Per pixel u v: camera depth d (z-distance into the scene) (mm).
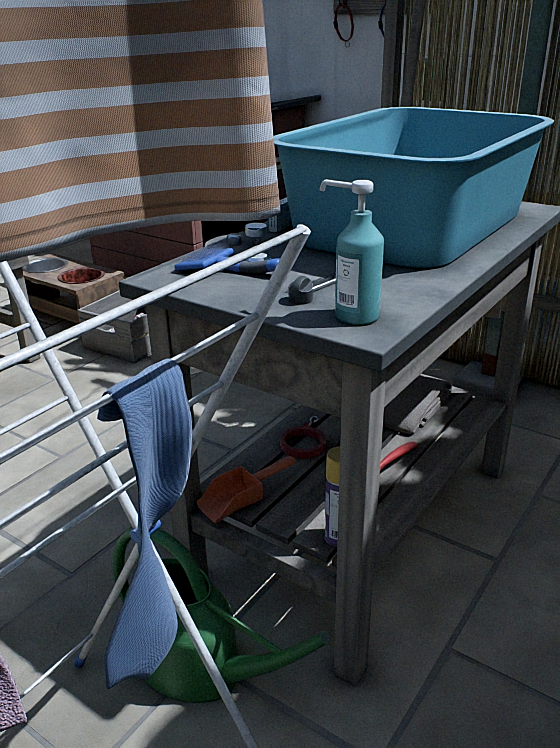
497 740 1227
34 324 933
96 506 740
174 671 1267
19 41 474
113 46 510
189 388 1324
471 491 1848
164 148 553
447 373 2432
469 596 1525
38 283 2879
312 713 1280
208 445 2060
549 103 1945
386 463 1501
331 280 1170
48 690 1332
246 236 1423
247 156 545
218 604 1270
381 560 1291
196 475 1419
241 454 1601
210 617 1246
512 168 1345
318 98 3203
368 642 1322
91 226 549
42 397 2331
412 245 1205
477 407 1767
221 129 539
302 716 1278
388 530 1363
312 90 3250
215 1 501
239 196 559
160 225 2916
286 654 1157
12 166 486
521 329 1679
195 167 560
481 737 1232
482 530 1712
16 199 494
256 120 536
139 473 603
